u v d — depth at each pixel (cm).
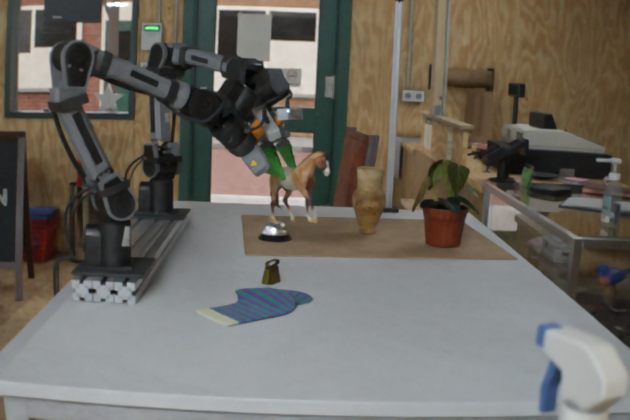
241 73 175.5
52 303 139.2
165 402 102.7
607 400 50.2
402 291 158.3
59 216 505.9
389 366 117.0
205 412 104.2
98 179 146.7
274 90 172.4
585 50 501.1
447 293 158.0
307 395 105.0
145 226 189.7
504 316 143.6
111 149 507.0
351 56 499.4
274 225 197.1
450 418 105.4
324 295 153.2
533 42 499.7
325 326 134.5
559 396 106.3
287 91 175.3
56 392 102.1
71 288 149.4
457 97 505.5
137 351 117.7
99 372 108.2
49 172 508.7
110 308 137.8
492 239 212.9
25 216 433.7
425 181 196.1
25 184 425.3
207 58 185.0
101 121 503.4
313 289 157.1
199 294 149.7
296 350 122.2
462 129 293.4
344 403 103.4
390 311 144.6
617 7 495.9
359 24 495.7
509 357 122.0
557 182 282.5
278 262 161.7
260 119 161.8
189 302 144.3
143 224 192.2
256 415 104.5
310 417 104.7
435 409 104.0
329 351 122.4
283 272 169.1
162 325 130.5
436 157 350.0
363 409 103.7
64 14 491.7
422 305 149.1
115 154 507.6
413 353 122.9
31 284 438.6
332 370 114.5
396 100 242.5
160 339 123.7
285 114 173.0
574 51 501.1
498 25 497.3
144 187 202.8
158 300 144.4
